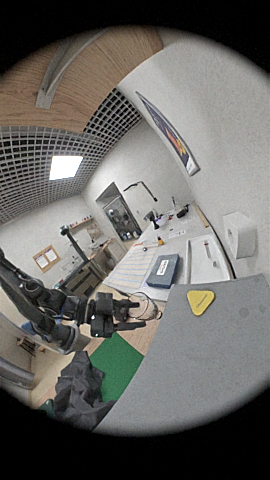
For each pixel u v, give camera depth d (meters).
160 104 0.149
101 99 0.055
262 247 0.065
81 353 0.123
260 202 0.057
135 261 0.671
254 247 0.089
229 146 0.068
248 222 0.093
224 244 0.310
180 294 0.113
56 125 0.062
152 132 0.988
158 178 1.412
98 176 1.975
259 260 0.072
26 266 1.051
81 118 0.078
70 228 2.024
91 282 2.204
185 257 0.431
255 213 0.075
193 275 0.306
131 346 0.151
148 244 0.829
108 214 4.334
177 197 1.422
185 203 1.400
